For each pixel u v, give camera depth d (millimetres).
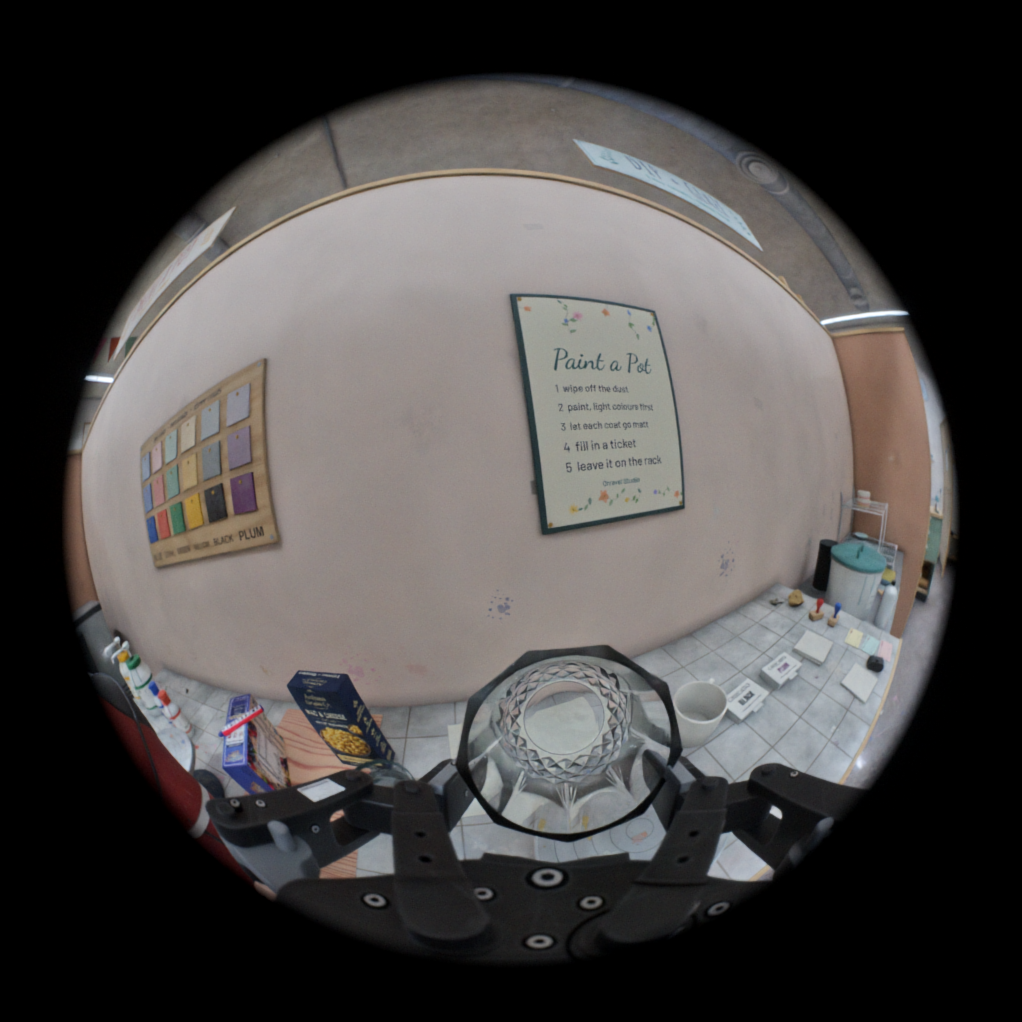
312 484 401
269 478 381
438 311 386
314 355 359
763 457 561
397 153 467
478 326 403
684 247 419
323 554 423
